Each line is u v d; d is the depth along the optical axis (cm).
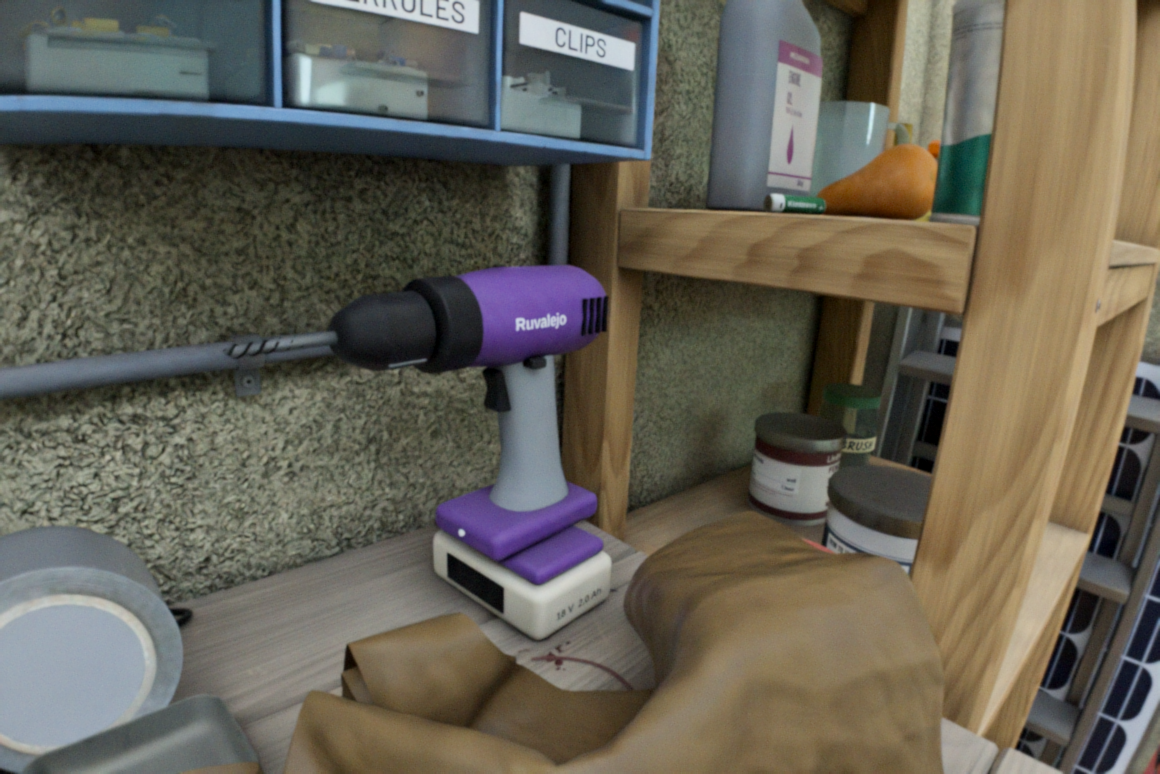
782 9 47.4
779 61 48.4
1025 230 30.8
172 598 42.2
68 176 33.0
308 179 42.3
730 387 82.8
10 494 34.4
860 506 48.0
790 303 87.7
